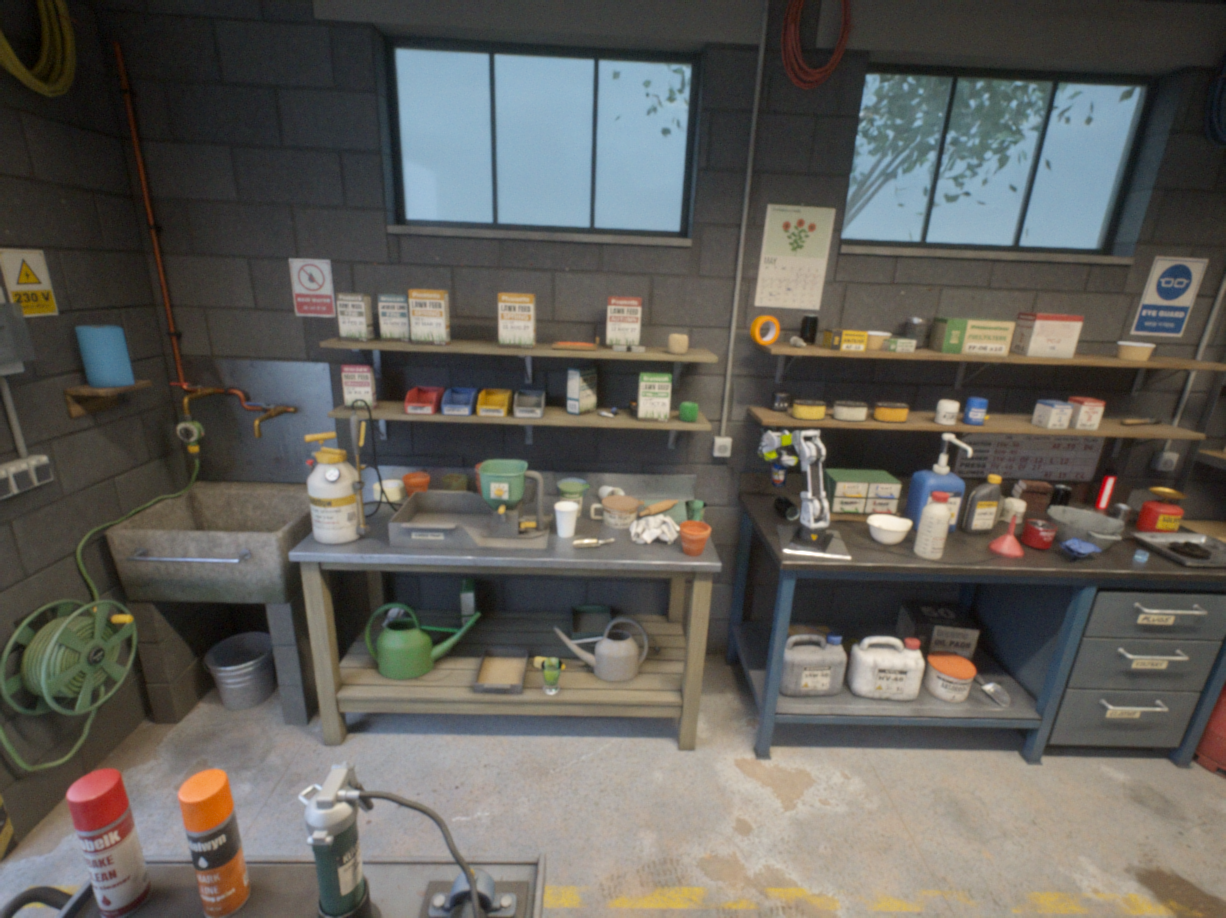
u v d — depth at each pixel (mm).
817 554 2081
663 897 1799
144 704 2393
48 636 1853
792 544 2136
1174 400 2594
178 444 2536
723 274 2388
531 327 2213
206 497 2504
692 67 2264
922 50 2161
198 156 2216
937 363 2520
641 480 2630
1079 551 2121
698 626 2173
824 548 2107
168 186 2246
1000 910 1808
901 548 2179
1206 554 2184
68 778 2058
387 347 2203
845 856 1953
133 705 2336
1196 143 2278
